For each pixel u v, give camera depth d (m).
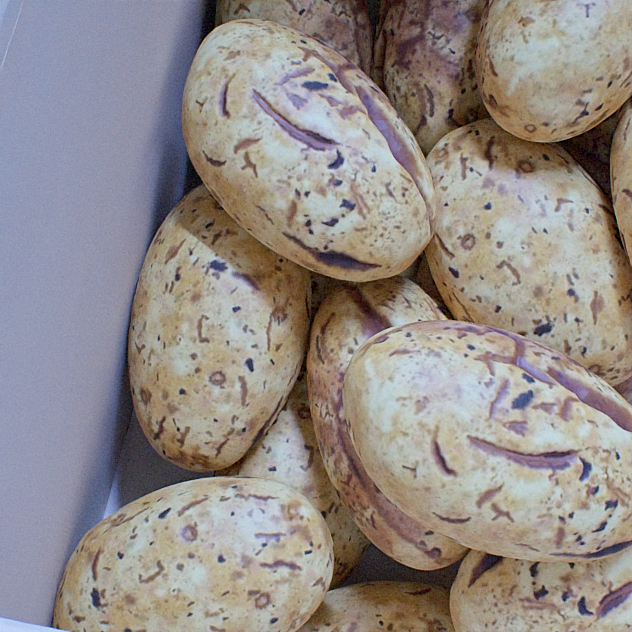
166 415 0.443
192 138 0.421
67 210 0.322
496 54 0.410
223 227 0.441
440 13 0.454
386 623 0.439
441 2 0.454
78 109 0.310
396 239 0.411
